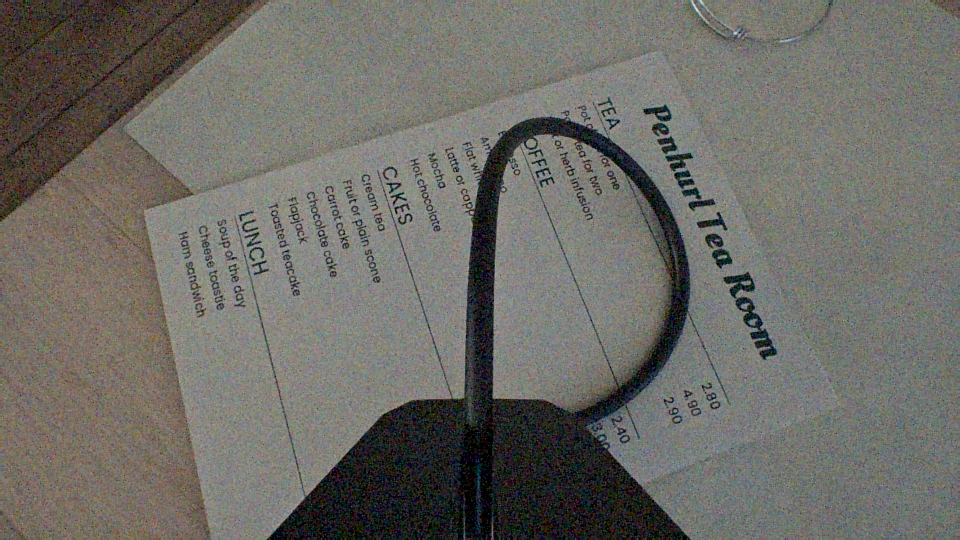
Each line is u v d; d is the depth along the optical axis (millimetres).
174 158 192
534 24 207
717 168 190
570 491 74
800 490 165
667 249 182
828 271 183
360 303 176
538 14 208
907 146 195
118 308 179
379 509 71
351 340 173
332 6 208
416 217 184
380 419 91
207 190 189
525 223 184
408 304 177
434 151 190
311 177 188
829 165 193
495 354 173
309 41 204
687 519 163
